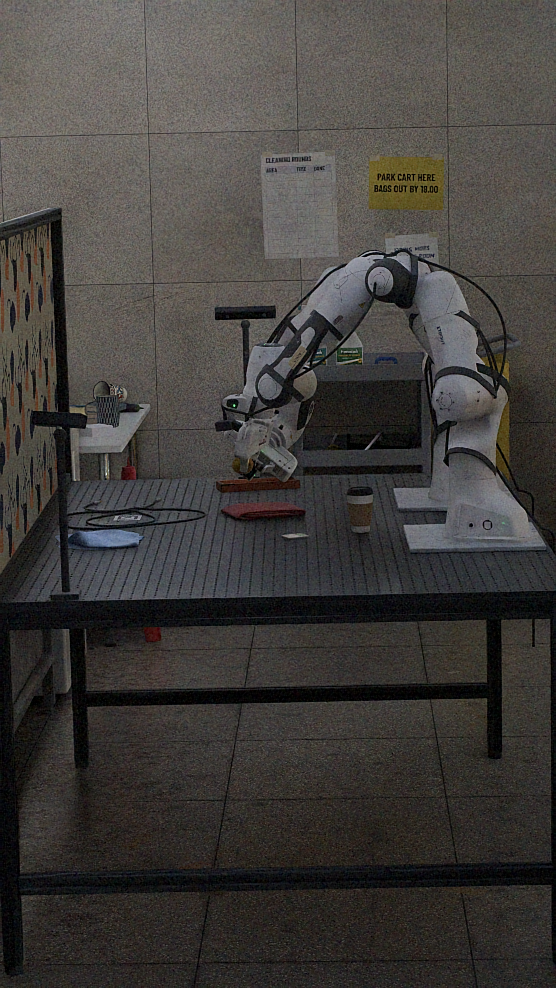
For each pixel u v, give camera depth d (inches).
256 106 349.69
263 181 351.50
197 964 190.93
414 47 347.55
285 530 213.98
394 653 302.92
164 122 350.49
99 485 244.41
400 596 183.44
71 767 251.66
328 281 221.96
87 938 197.76
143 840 224.81
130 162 351.65
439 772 246.30
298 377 211.51
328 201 351.73
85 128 350.98
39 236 231.45
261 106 349.67
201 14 347.63
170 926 200.27
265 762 251.83
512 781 242.26
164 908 204.98
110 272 354.56
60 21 348.40
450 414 200.86
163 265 354.15
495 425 204.79
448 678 288.41
